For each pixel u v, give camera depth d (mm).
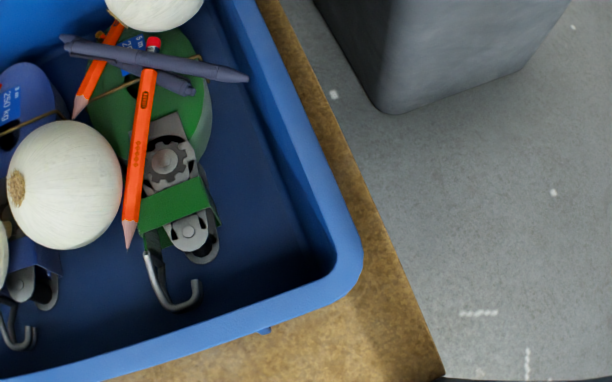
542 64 657
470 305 546
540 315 537
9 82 353
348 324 333
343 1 556
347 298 339
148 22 320
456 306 546
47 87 349
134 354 223
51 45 393
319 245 292
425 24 426
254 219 347
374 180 600
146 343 224
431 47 473
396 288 340
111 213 289
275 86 270
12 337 300
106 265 337
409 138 618
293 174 296
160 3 306
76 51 317
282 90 269
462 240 572
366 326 332
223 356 327
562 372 510
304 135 259
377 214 359
